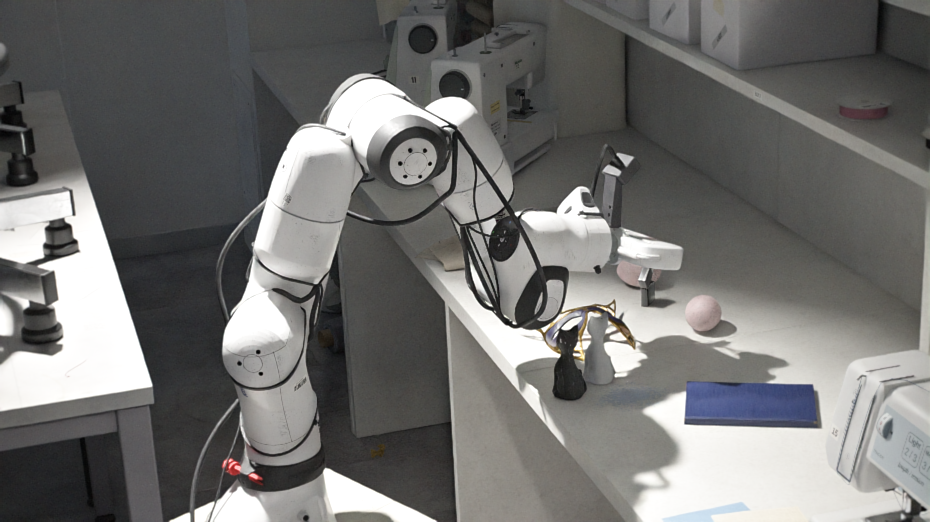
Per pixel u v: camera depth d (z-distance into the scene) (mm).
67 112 5260
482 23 4396
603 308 2784
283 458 2379
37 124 3202
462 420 3115
